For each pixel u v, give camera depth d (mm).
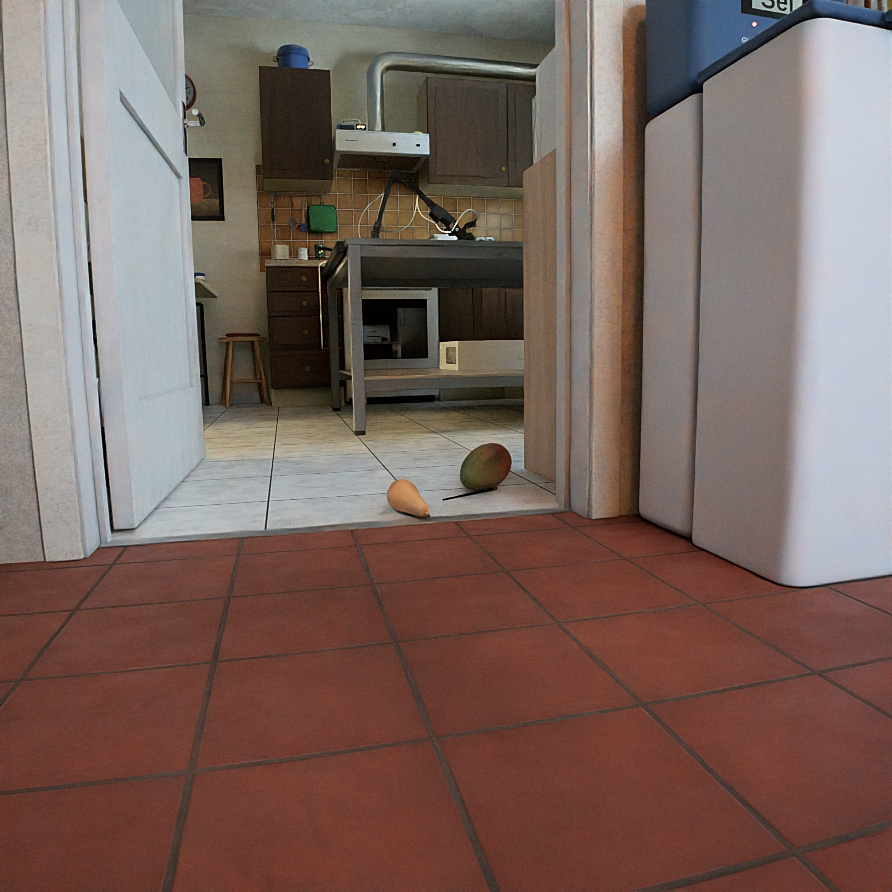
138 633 782
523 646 736
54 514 1051
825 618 784
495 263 3191
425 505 1308
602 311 1225
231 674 680
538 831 445
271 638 768
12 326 1011
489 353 3275
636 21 1177
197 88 4259
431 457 2074
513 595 892
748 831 436
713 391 1020
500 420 3129
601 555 1057
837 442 862
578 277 1263
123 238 1236
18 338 1015
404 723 585
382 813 467
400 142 4163
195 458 1927
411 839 440
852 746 525
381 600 883
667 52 1075
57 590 930
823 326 832
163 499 1530
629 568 991
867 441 874
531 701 618
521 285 3960
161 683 660
